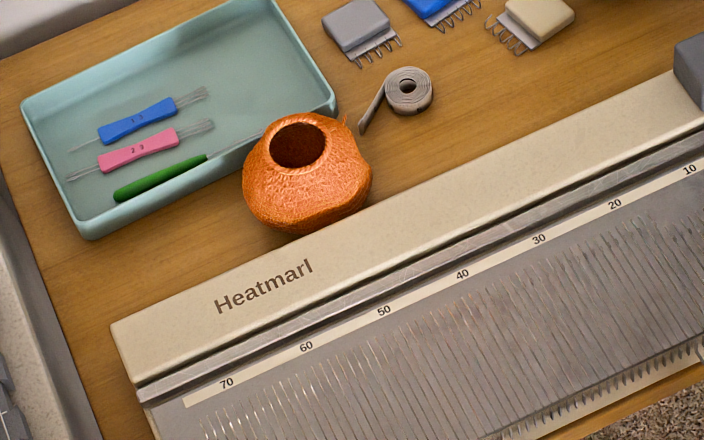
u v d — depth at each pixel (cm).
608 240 118.2
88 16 145.0
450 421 112.2
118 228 129.7
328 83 135.0
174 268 127.2
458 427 111.8
